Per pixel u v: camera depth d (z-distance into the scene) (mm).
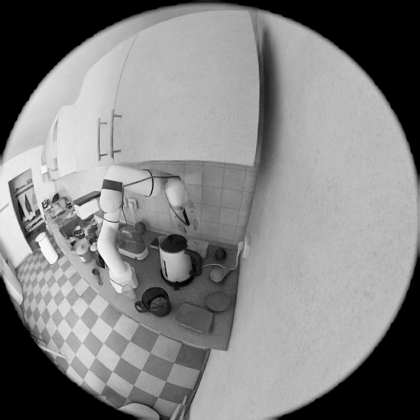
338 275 55
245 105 197
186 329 348
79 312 632
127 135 288
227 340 310
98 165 369
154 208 815
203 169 618
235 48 101
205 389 174
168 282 524
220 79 172
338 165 68
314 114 87
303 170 145
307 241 121
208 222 758
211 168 606
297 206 162
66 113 308
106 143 314
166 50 117
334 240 73
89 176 871
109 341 534
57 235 616
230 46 99
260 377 56
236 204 662
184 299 473
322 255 86
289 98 146
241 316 310
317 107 74
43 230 1518
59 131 343
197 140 263
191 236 843
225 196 657
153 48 105
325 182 93
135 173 330
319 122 83
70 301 672
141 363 454
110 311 866
